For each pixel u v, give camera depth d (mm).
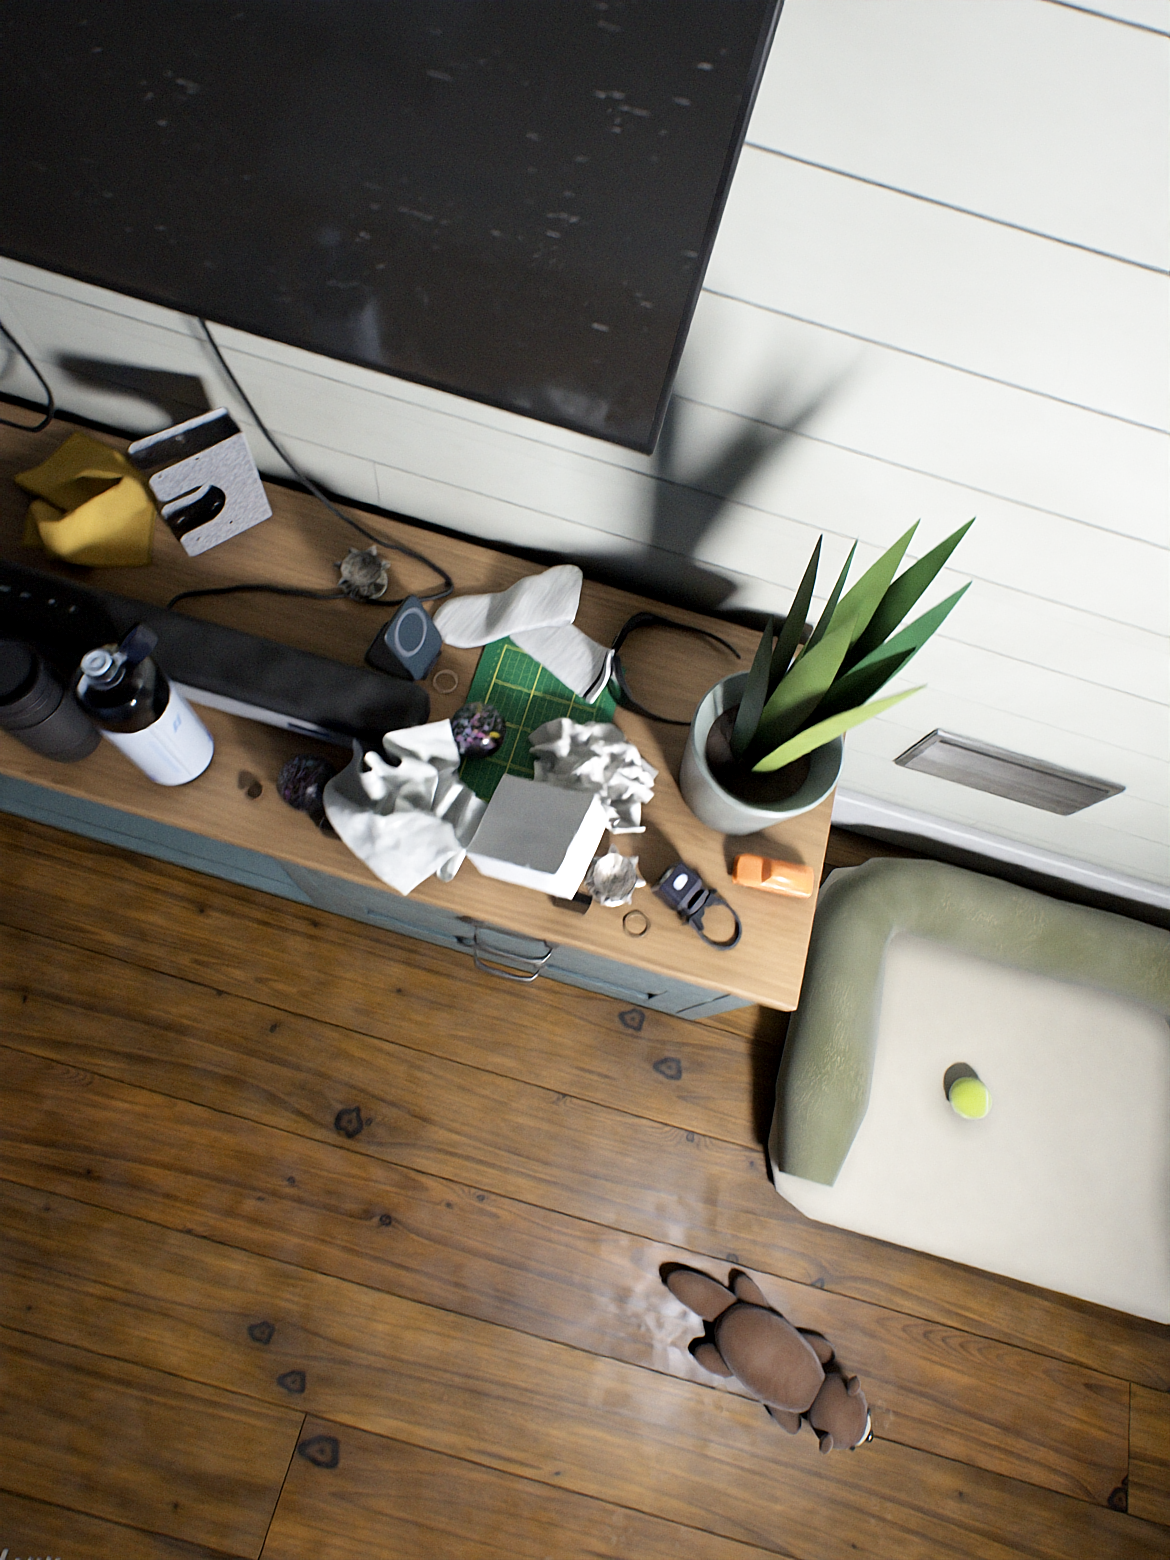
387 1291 1330
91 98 581
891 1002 1496
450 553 1116
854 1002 1375
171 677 956
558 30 468
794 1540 1281
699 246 558
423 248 616
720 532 1005
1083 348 680
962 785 1416
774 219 653
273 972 1469
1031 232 614
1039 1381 1389
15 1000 1408
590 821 920
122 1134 1360
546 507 1051
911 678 1171
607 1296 1361
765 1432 1322
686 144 503
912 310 690
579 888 987
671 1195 1421
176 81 553
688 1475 1293
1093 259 618
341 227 618
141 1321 1280
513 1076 1456
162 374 1016
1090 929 1462
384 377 921
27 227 700
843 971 1396
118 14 526
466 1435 1278
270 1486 1232
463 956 1514
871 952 1410
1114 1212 1419
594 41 468
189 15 514
